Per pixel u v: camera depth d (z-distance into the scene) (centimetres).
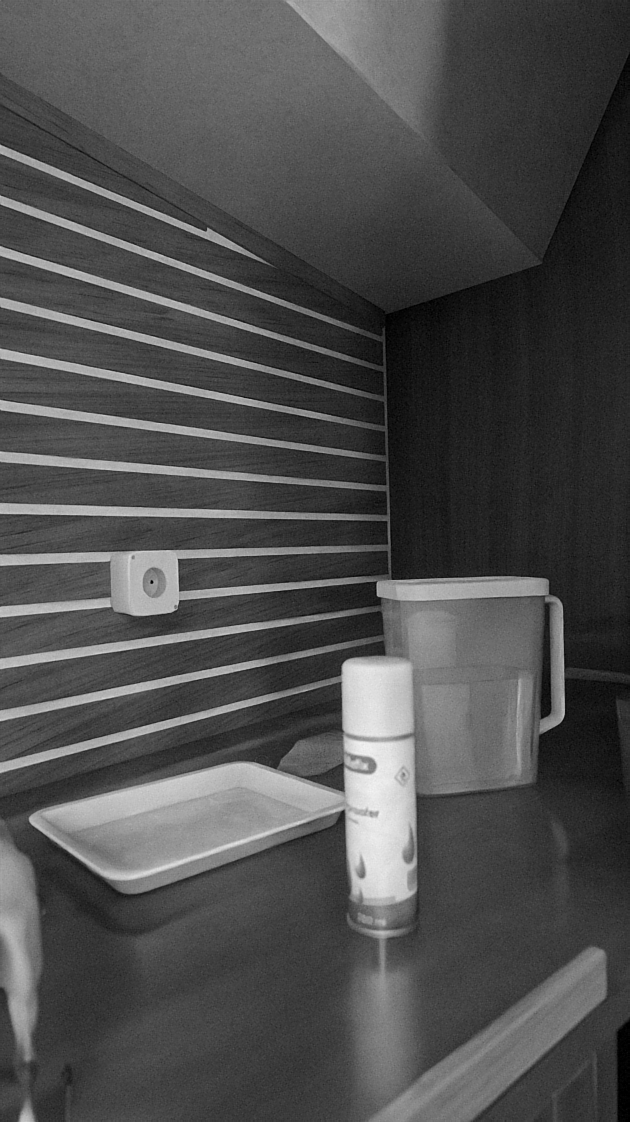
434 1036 40.8
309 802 76.4
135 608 93.4
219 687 110.2
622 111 111.3
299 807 76.8
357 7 76.7
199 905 56.8
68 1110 33.0
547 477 122.6
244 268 115.1
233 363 113.6
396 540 147.0
